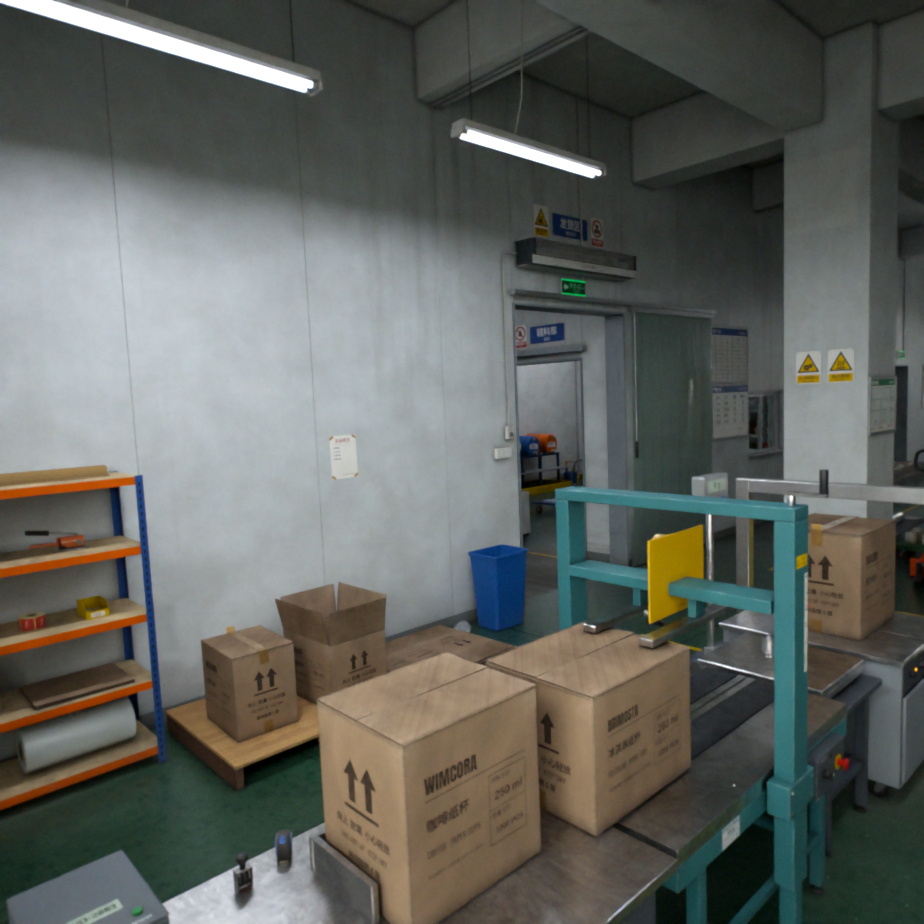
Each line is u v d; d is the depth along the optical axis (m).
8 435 3.525
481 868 1.645
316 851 1.726
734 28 4.580
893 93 5.330
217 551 4.282
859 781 2.984
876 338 5.612
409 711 1.626
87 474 3.562
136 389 3.928
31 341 3.576
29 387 3.578
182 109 4.037
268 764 3.602
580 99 6.438
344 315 4.826
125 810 3.238
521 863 1.740
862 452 5.600
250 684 3.612
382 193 4.998
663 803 1.985
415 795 1.498
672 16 4.085
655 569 2.264
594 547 7.674
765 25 4.869
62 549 3.472
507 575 5.509
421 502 5.355
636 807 1.971
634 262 6.771
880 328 5.666
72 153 3.667
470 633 5.156
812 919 2.404
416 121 5.177
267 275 4.431
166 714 4.004
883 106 5.386
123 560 3.886
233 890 1.696
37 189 3.567
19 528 3.573
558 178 6.275
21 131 3.511
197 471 4.180
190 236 4.096
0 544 3.520
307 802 3.242
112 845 2.980
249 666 3.605
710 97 6.366
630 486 7.226
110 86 3.777
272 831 3.031
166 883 2.726
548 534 9.273
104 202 3.780
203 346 4.174
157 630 4.059
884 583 3.349
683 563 2.380
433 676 1.825
